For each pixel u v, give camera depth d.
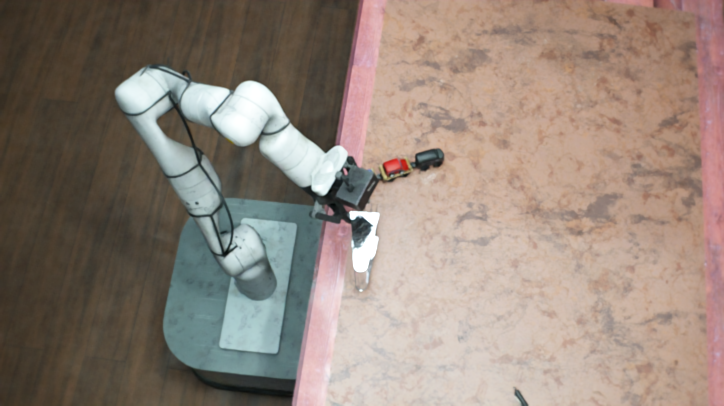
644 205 1.559
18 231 2.338
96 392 2.152
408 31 1.720
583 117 1.636
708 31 1.723
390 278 1.500
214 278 1.972
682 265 1.509
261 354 1.897
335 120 2.484
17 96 2.521
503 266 1.509
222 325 1.925
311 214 1.370
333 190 1.364
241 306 1.933
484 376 1.427
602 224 1.543
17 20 2.638
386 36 1.715
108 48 2.592
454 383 1.422
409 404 1.408
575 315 1.471
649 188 1.573
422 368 1.433
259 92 1.207
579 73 1.678
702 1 1.755
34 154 2.439
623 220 1.546
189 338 1.912
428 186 1.575
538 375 1.428
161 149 1.460
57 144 2.452
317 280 1.499
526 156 1.601
